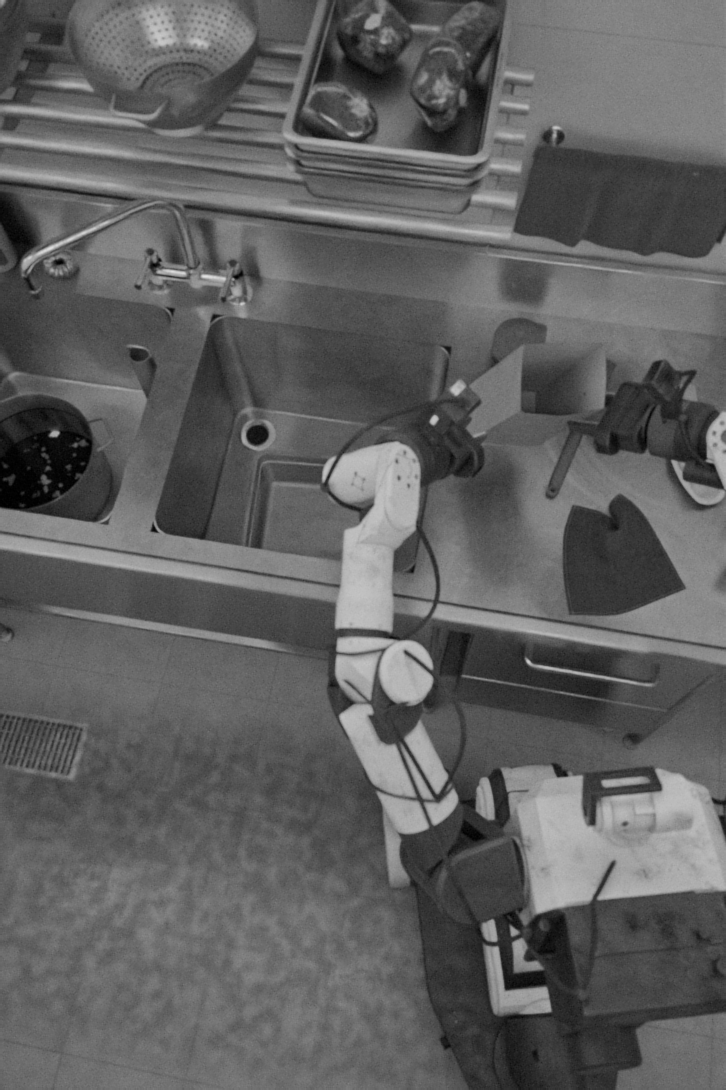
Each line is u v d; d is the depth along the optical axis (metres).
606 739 2.443
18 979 2.242
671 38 1.345
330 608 1.679
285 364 2.024
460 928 2.110
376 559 1.155
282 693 2.509
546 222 1.617
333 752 2.443
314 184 1.243
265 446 2.162
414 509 1.175
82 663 2.555
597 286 1.794
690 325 1.850
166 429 1.803
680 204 1.540
